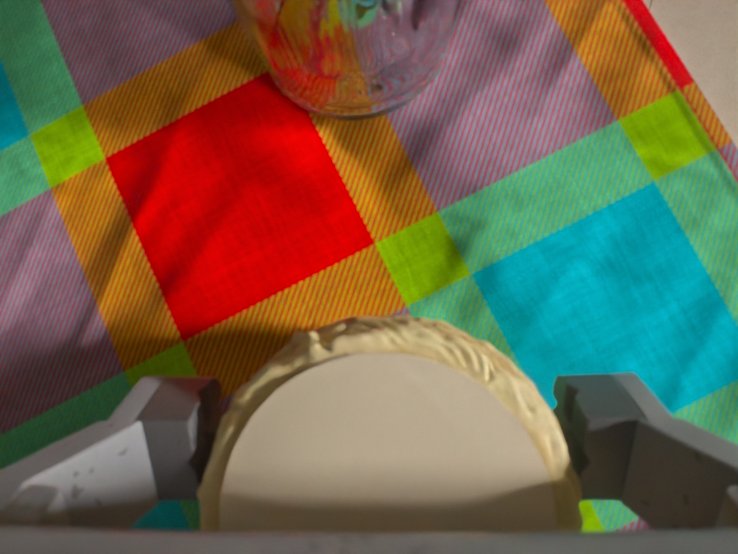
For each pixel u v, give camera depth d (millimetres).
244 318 132
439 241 129
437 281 128
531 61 131
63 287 137
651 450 83
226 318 132
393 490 82
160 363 133
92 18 145
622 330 122
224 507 85
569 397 96
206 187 136
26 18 148
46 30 147
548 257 126
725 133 125
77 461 78
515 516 80
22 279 139
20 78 146
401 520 81
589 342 123
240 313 132
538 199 128
